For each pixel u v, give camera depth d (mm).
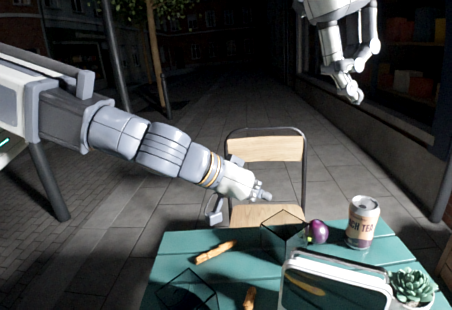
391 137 2138
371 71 2890
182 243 604
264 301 440
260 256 544
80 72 298
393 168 2129
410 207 1705
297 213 1088
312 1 237
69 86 338
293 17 6769
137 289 1288
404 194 1864
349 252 525
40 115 303
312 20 254
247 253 556
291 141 1068
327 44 258
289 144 1076
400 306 332
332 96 3690
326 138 3180
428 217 1574
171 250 584
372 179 2131
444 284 1076
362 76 3151
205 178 359
